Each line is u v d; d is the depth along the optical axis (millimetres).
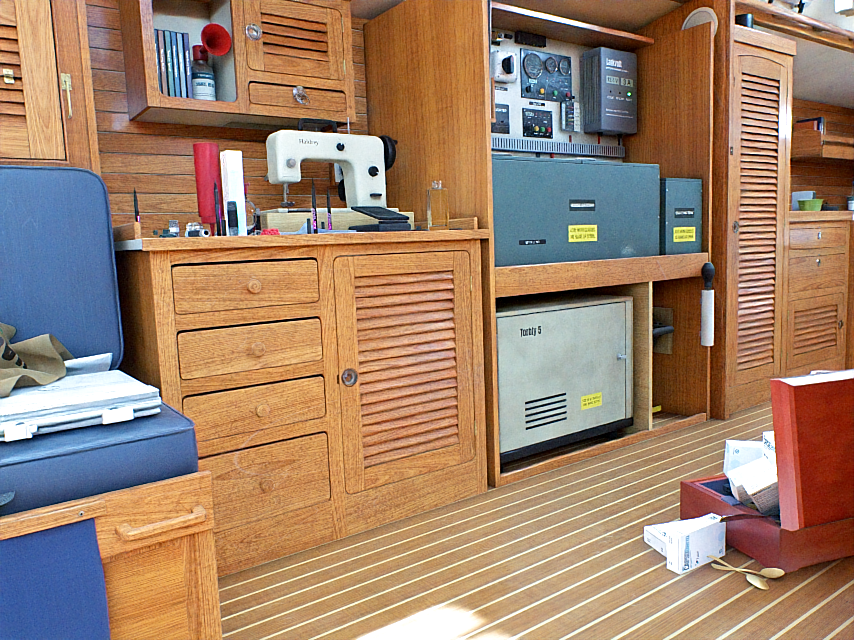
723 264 2480
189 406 1404
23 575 858
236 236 1413
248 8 1816
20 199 1291
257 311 1475
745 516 1414
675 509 1735
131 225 1364
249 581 1445
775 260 2745
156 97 1697
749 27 2547
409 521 1725
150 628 976
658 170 2309
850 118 4361
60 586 883
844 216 3075
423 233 1690
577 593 1345
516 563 1479
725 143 2427
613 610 1279
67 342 1347
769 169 2811
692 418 2481
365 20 2268
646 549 1521
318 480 1593
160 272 1350
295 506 1563
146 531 907
